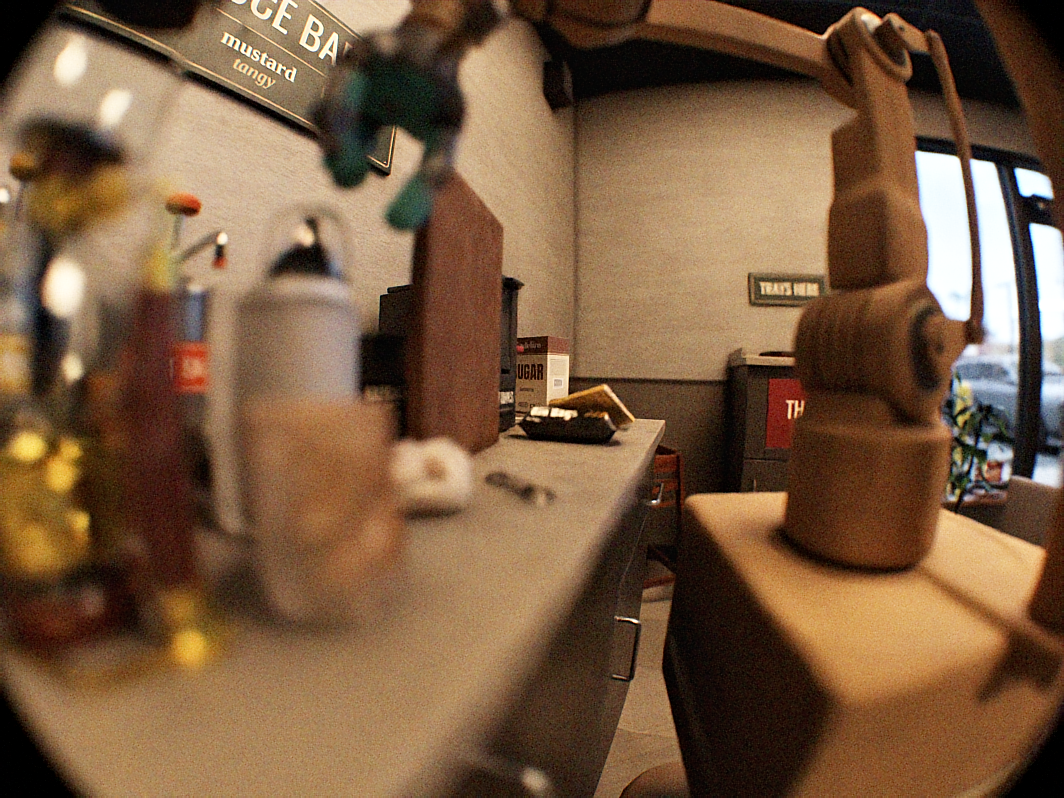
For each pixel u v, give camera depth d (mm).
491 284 538
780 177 1662
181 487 97
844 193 279
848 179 274
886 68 232
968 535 237
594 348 2092
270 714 79
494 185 1232
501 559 210
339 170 202
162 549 88
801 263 1658
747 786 165
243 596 138
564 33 257
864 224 251
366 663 114
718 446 1858
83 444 112
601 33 248
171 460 94
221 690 82
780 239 1692
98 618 77
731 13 256
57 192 70
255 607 132
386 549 147
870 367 233
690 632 365
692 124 1816
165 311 92
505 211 1318
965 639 122
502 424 682
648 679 1077
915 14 815
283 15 424
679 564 448
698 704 296
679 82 1827
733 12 257
